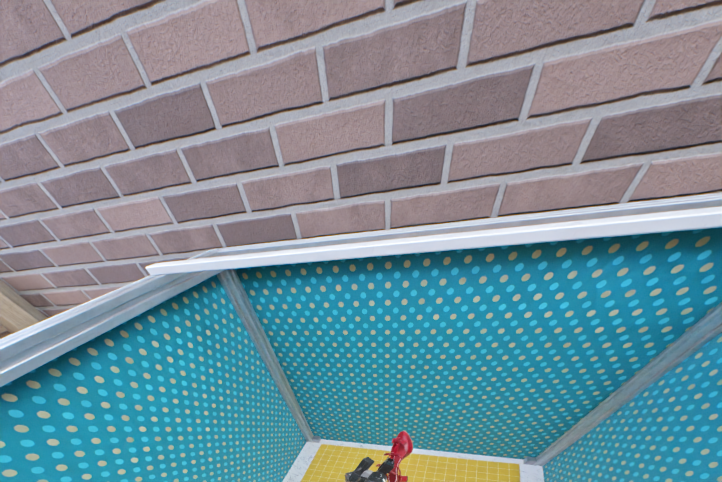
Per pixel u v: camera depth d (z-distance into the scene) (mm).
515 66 364
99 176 580
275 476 1198
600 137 403
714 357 540
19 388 394
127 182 579
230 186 549
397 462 850
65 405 448
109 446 527
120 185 587
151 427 599
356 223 562
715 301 518
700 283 498
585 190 454
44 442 434
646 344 620
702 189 428
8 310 885
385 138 447
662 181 429
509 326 651
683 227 311
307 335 811
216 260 469
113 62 433
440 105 406
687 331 573
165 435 636
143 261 742
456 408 969
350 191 518
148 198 599
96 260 769
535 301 587
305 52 388
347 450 1356
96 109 486
